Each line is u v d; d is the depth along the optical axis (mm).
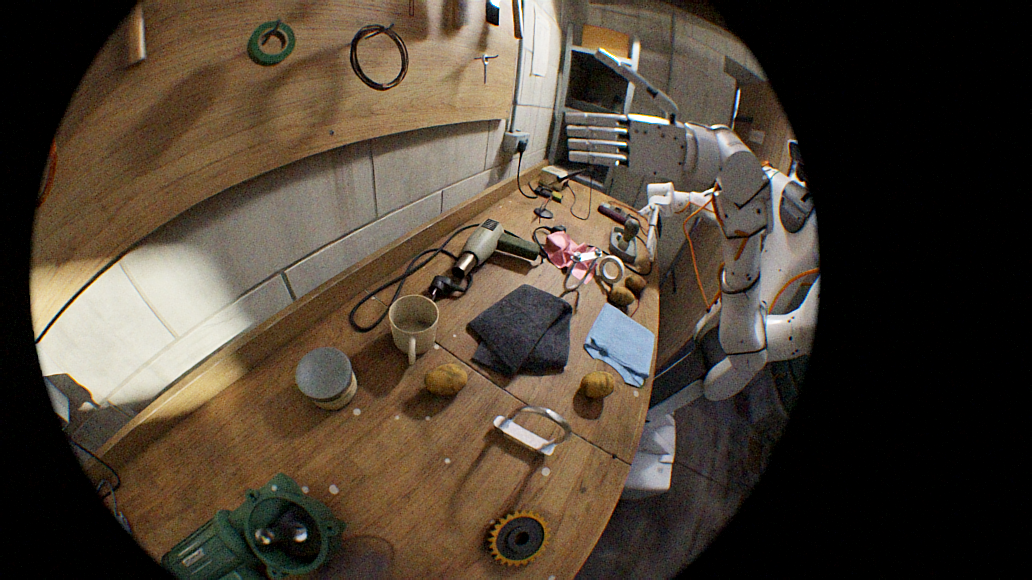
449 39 425
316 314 499
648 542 414
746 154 104
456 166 738
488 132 784
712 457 608
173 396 273
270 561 129
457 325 518
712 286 847
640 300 564
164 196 209
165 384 296
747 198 131
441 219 703
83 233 112
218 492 220
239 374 390
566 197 1050
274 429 333
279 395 382
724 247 209
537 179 1197
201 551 92
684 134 170
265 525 179
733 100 550
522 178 1056
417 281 614
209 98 198
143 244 216
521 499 263
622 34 636
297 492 226
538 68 817
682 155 190
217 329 376
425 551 209
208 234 305
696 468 618
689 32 511
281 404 369
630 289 590
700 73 666
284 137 315
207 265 322
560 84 1092
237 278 378
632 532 509
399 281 613
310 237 472
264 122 278
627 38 633
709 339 385
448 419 372
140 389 245
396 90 418
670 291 1476
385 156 521
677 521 421
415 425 364
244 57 199
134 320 227
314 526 210
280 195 381
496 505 260
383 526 237
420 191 669
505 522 226
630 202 1676
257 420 338
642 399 356
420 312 501
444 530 235
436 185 709
